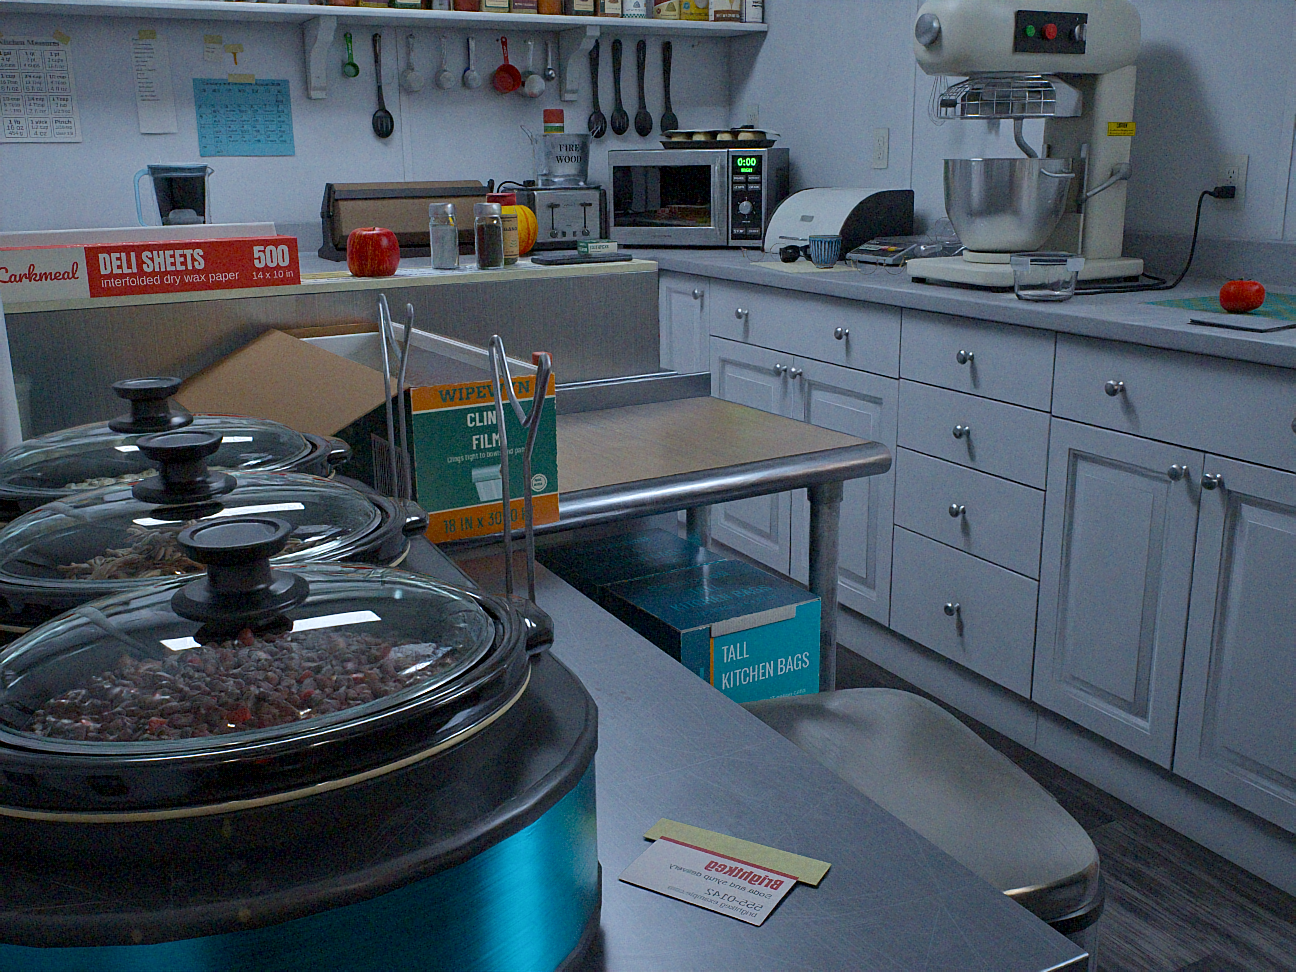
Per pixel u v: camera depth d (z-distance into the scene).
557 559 1.878
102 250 1.556
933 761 1.246
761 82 4.206
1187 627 2.186
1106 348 2.258
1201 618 2.150
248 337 1.667
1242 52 2.618
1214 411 2.073
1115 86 2.719
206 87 3.610
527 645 0.612
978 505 2.614
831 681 1.766
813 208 3.572
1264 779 2.090
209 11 3.380
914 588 2.840
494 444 1.285
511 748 0.585
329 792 0.515
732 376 3.430
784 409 3.221
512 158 4.082
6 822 0.499
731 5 4.048
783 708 1.380
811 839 0.743
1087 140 2.755
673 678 0.973
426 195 3.700
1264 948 1.950
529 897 0.556
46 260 1.526
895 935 0.652
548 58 4.038
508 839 0.539
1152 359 2.171
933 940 0.647
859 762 1.246
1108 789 2.422
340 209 3.589
